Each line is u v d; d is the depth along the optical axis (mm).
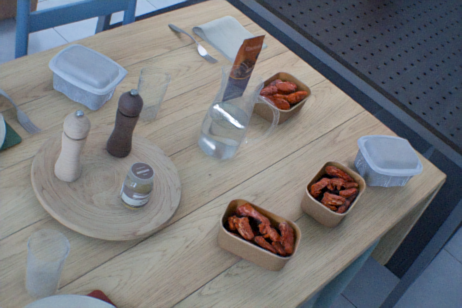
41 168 1388
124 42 1852
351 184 1639
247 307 1346
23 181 1395
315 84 1996
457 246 2877
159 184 1461
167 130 1649
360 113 1968
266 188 1611
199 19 2054
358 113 1958
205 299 1329
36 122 1530
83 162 1437
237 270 1407
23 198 1364
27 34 1831
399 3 2511
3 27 2985
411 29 2383
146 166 1360
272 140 1746
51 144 1445
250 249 1407
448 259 2799
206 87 1820
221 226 1405
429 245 2137
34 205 1360
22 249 1276
